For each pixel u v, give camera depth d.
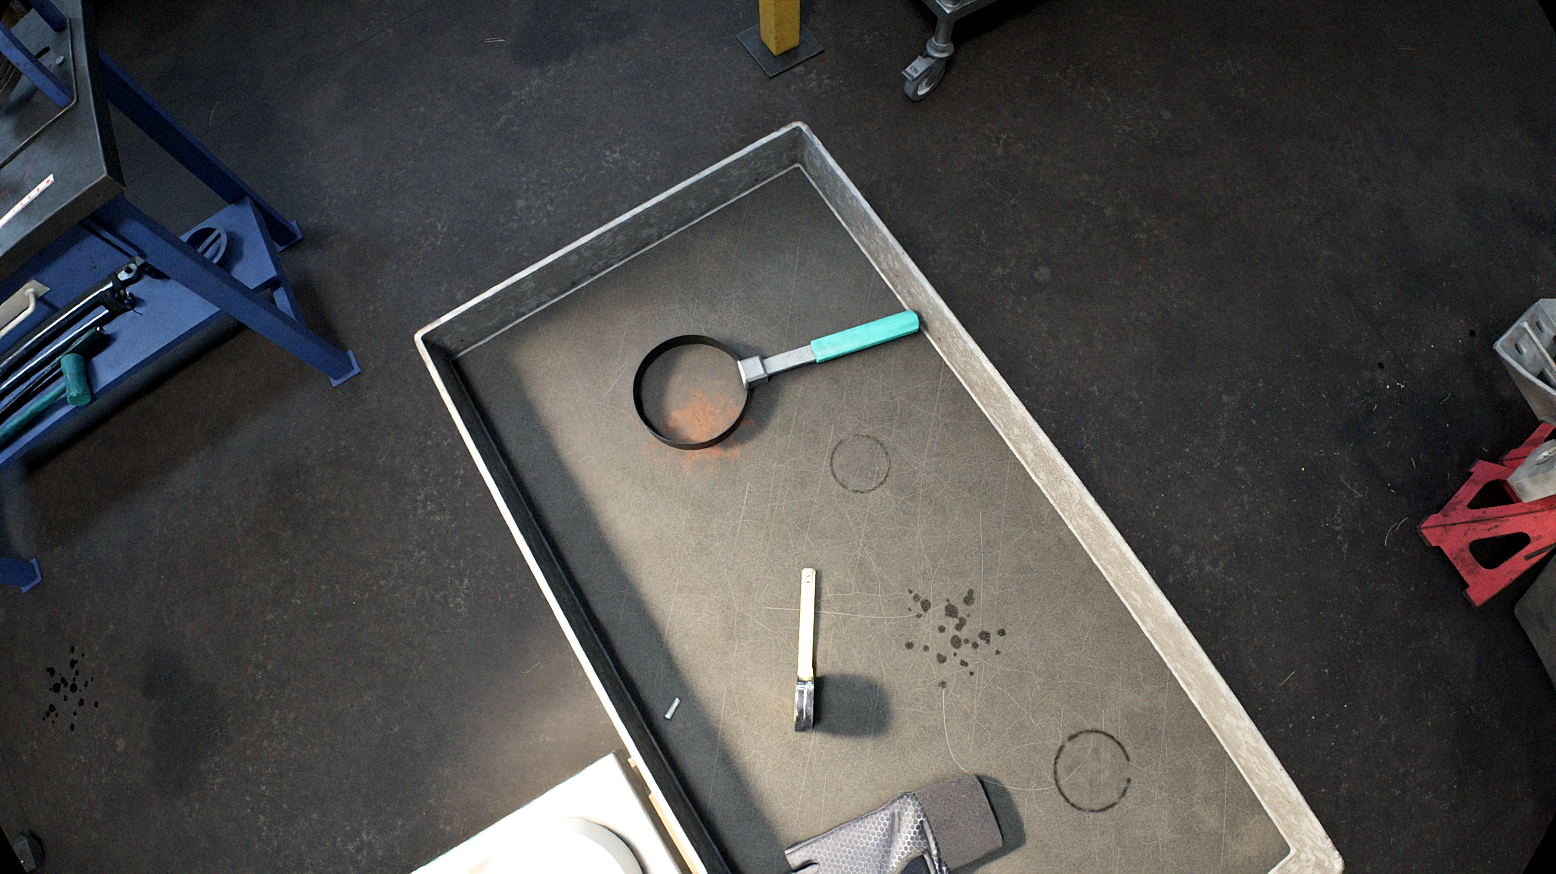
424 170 1.946
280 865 1.464
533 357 0.823
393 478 1.706
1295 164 1.897
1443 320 1.760
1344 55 2.007
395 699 1.565
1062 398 1.723
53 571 1.656
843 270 0.845
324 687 1.573
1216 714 0.676
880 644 0.728
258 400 1.771
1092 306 1.788
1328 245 1.825
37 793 1.495
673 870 0.700
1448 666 1.518
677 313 0.834
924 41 2.027
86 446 1.749
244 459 1.728
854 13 2.061
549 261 0.778
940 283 1.814
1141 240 1.836
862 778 0.694
